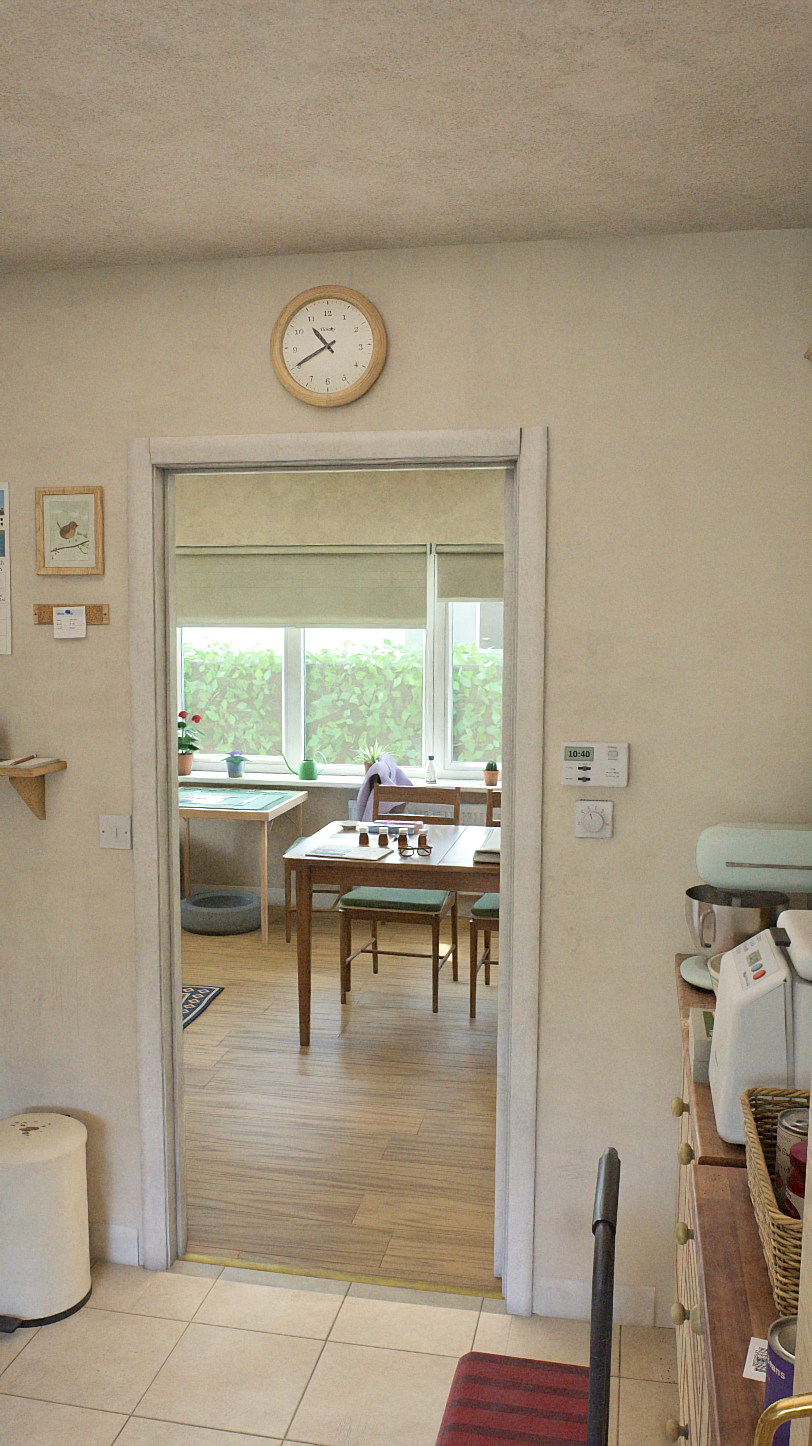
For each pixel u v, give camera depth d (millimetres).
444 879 4260
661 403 2466
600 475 2505
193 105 1816
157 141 1957
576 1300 2677
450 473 6155
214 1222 3115
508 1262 2699
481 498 6135
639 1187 2630
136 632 2729
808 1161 781
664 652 2512
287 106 1821
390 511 6237
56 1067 2896
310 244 2520
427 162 2052
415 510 6210
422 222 2374
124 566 2738
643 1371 2490
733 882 2277
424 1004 4906
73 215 2326
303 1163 3464
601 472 2504
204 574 6521
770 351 2413
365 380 2546
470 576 6226
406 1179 3368
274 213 2322
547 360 2505
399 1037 4519
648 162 2040
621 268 2457
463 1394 1540
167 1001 2846
